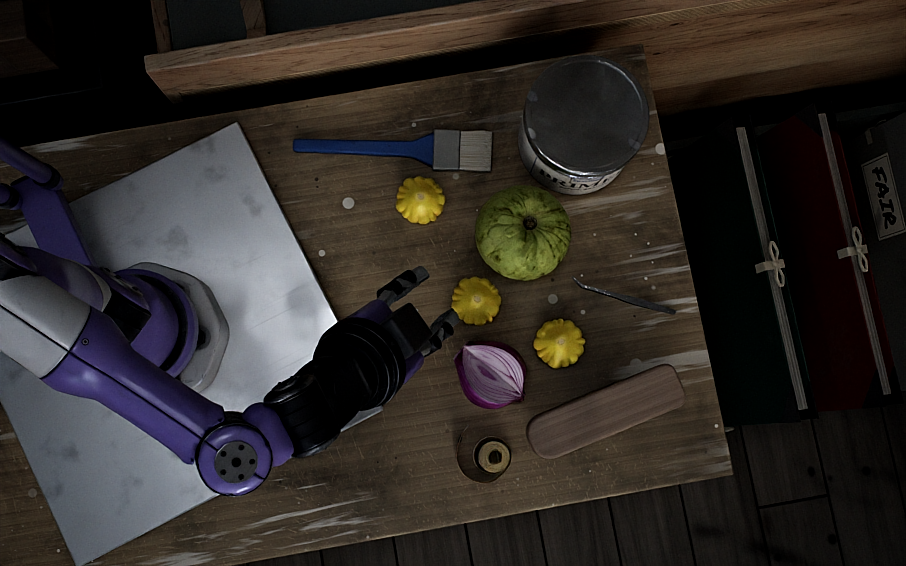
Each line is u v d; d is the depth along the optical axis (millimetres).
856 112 1584
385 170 1113
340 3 1139
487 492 1067
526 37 1146
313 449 663
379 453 1072
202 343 1022
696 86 1479
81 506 1047
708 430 1078
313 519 1062
